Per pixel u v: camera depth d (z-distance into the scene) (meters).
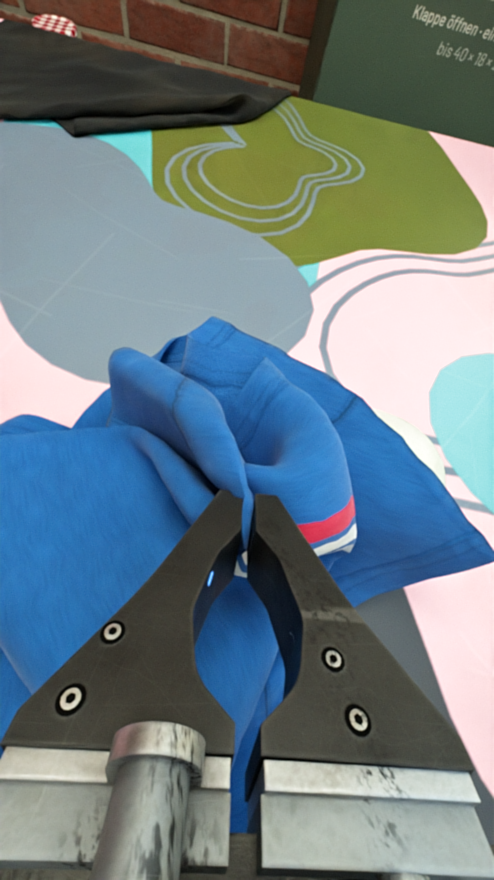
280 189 0.381
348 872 0.054
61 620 0.136
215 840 0.055
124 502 0.186
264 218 0.354
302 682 0.074
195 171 0.370
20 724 0.062
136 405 0.182
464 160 0.483
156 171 0.359
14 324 0.252
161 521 0.186
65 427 0.220
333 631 0.085
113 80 0.405
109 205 0.324
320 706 0.071
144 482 0.197
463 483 0.255
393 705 0.072
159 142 0.382
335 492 0.138
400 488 0.155
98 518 0.174
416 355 0.304
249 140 0.415
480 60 0.545
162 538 0.179
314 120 0.463
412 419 0.273
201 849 0.054
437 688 0.194
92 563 0.158
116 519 0.178
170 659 0.075
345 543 0.154
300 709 0.070
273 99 0.451
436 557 0.164
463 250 0.387
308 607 0.090
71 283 0.277
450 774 0.064
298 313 0.303
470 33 0.522
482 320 0.339
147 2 0.792
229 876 0.055
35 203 0.310
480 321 0.338
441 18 0.511
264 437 0.172
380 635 0.201
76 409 0.231
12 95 0.371
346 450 0.163
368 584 0.191
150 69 0.441
